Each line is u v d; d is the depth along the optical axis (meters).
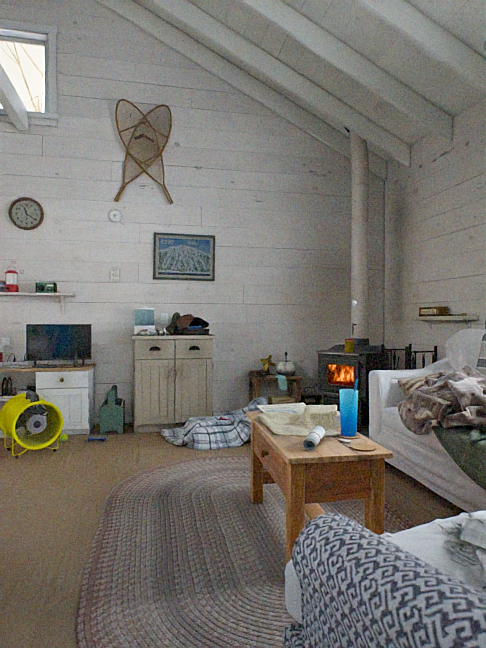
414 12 3.077
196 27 4.052
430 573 0.708
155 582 1.724
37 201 4.247
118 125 4.353
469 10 2.924
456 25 3.064
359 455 1.737
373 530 1.785
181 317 4.256
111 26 4.375
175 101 4.509
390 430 2.963
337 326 4.894
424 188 4.274
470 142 3.665
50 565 1.857
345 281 4.910
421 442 2.599
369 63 3.709
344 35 3.589
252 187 4.684
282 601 1.608
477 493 2.165
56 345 4.085
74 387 3.934
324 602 0.840
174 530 2.151
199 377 4.140
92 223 4.352
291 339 4.785
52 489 2.691
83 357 4.158
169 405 4.058
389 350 4.451
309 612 0.908
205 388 4.156
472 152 3.642
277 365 4.755
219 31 4.096
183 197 4.534
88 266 4.348
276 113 4.730
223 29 4.103
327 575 0.833
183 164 4.531
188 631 1.454
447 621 0.615
